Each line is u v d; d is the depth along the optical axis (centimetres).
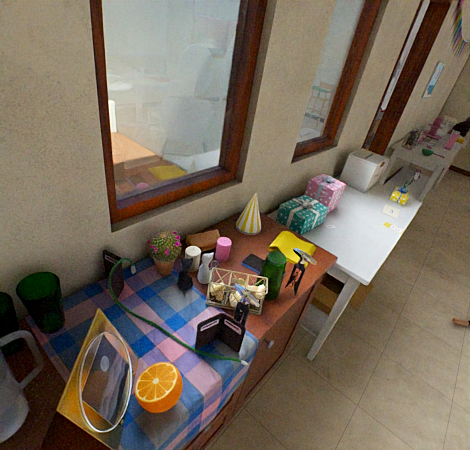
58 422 56.2
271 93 108.3
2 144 52.4
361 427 145.4
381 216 175.7
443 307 230.0
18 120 52.5
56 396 59.9
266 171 134.9
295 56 108.1
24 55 48.4
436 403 161.9
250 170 123.9
